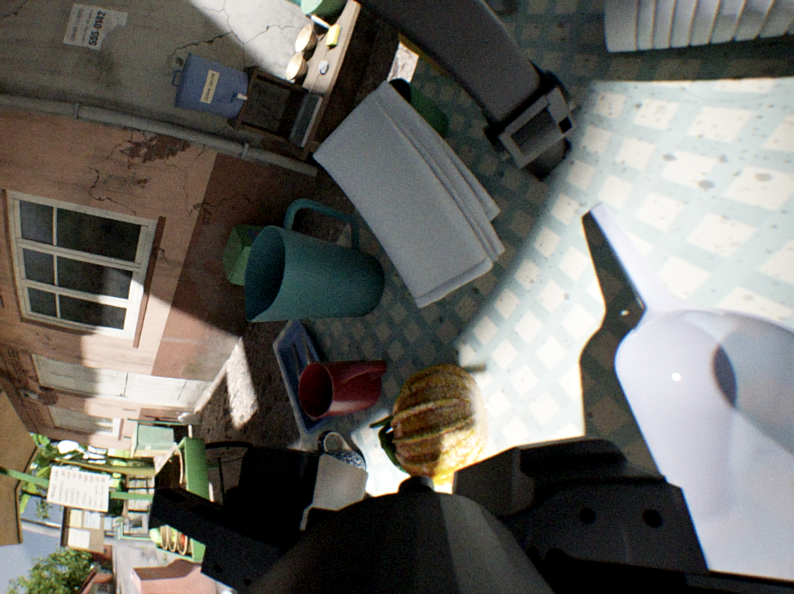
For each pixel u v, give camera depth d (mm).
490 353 180
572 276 109
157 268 2049
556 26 99
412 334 295
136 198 1752
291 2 1264
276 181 1774
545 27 112
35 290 2178
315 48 1203
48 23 1146
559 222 129
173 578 1325
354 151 290
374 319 369
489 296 201
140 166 1648
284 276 315
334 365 329
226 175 1725
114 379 2933
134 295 2264
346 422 351
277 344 627
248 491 70
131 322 2416
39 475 3907
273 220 1923
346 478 77
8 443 1318
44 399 3084
